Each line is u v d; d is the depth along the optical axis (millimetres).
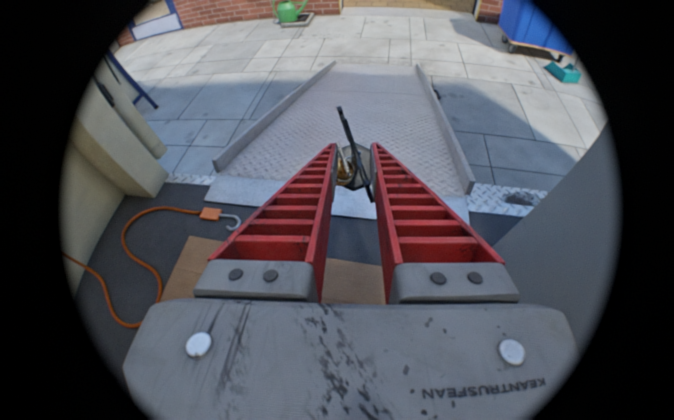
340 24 2563
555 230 302
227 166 726
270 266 76
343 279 510
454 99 1717
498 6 2287
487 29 2377
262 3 2703
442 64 1985
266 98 1872
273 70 2103
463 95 1739
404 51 2135
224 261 78
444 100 1716
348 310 55
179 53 2574
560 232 292
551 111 1612
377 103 1168
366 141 841
